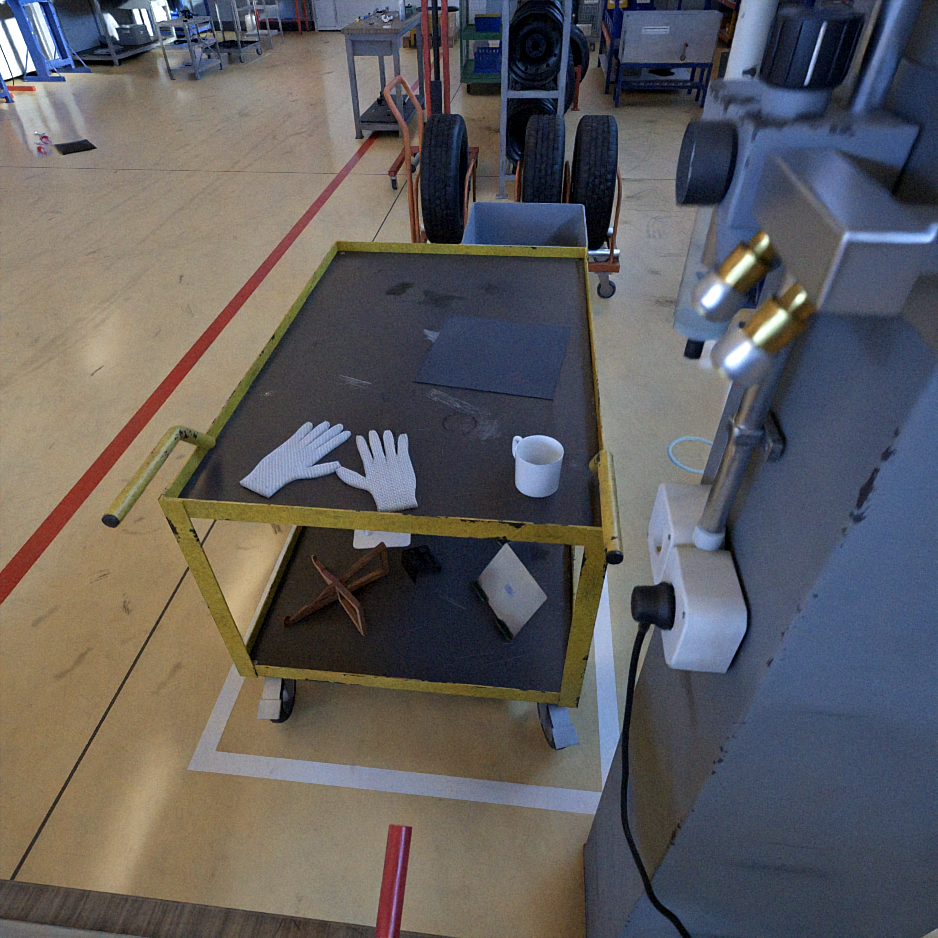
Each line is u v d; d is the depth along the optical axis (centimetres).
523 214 256.2
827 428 38.5
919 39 31.6
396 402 138.0
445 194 303.8
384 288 180.8
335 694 167.1
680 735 66.7
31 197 476.8
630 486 226.2
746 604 50.1
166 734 159.7
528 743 156.5
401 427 131.2
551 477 111.8
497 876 134.9
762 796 58.4
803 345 42.6
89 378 285.6
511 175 450.5
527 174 296.2
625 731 65.6
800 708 48.0
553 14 392.5
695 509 56.9
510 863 136.7
